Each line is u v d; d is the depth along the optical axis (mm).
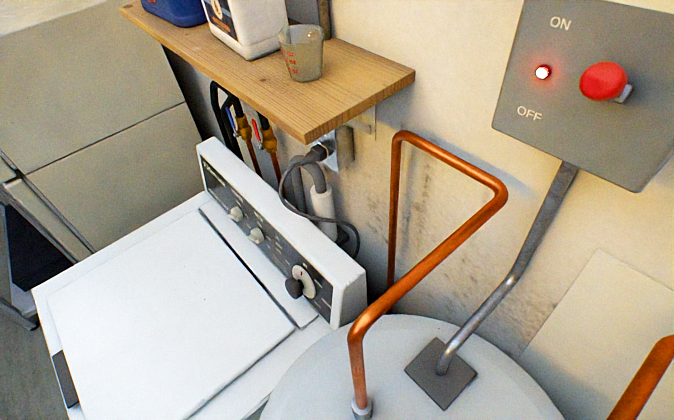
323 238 857
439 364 565
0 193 1534
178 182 1509
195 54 637
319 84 530
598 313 505
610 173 322
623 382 536
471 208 596
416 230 758
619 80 231
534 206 498
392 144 586
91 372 858
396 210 696
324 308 871
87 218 1344
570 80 307
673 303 416
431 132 574
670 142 276
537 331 631
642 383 338
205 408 800
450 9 440
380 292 1089
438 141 573
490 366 603
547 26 299
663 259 403
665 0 237
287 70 567
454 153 560
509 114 367
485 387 583
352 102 491
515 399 568
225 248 1062
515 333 683
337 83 527
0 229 2547
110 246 1136
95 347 898
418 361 610
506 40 408
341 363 629
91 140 1215
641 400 330
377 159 730
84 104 1148
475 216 435
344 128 719
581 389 616
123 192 1380
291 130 475
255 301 938
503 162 499
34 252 2039
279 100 512
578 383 614
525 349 678
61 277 1075
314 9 634
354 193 882
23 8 1072
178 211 1208
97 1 1048
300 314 913
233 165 1065
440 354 555
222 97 1255
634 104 281
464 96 491
